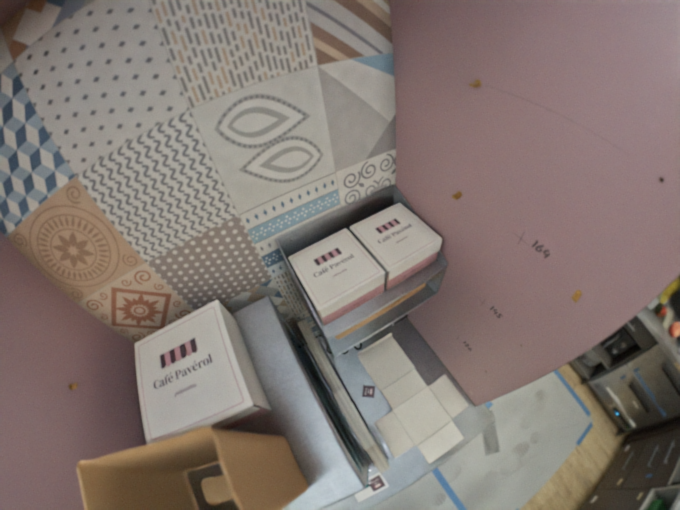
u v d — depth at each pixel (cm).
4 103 12.7
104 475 15.6
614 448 71.3
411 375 72.9
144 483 20.3
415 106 38.9
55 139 20.7
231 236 46.0
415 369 74.4
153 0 17.3
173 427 28.2
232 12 23.0
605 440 80.0
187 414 29.6
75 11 12.5
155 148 29.9
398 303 59.8
